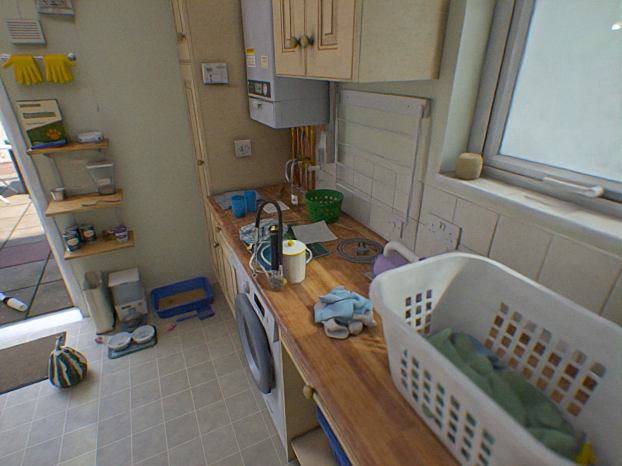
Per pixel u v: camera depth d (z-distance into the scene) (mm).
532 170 997
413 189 1293
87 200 2031
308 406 1447
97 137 1922
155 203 2361
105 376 1992
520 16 941
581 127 883
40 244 3472
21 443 1648
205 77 1746
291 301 1133
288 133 2096
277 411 1543
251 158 2059
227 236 1580
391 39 959
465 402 579
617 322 779
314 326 1025
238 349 2161
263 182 2155
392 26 945
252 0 1556
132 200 2289
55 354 1864
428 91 1132
